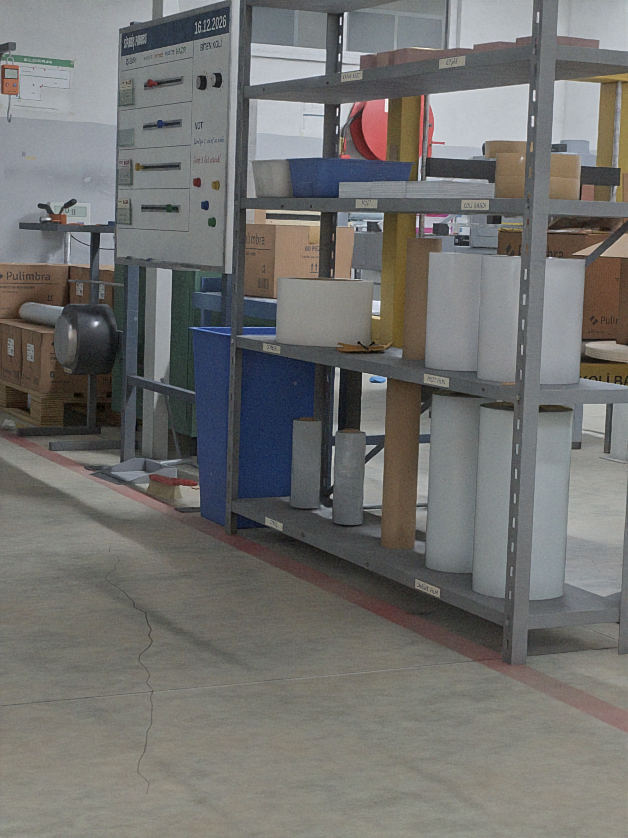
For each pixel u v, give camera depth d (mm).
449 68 3620
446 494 3834
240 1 4609
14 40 9392
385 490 4107
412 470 4090
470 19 10633
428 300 3840
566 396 3422
